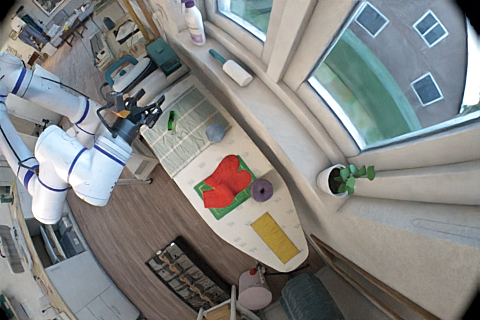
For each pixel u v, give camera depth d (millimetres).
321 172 463
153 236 1495
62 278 741
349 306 766
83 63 1748
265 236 637
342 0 131
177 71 673
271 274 1411
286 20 236
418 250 156
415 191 200
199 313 1190
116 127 304
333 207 472
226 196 645
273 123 498
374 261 375
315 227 907
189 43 532
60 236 1338
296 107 459
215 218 645
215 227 642
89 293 927
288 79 436
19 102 692
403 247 205
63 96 413
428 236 126
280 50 328
